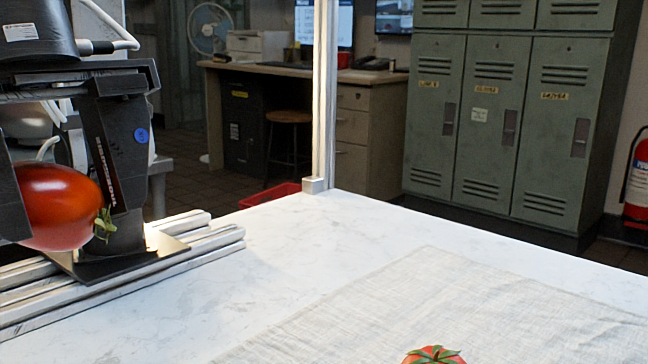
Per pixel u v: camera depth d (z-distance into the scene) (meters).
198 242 0.673
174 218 0.752
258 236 0.771
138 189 0.336
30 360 0.490
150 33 4.852
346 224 0.822
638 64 2.403
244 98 3.455
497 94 2.439
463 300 0.603
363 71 2.973
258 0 3.886
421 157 2.778
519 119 2.397
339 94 2.740
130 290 0.608
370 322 0.555
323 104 0.931
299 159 3.733
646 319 0.573
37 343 0.515
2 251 1.940
